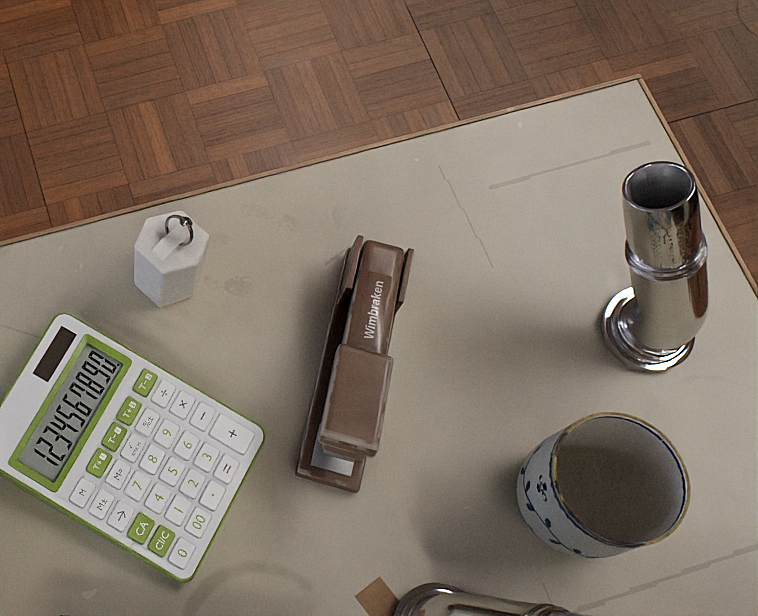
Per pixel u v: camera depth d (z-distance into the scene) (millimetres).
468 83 1602
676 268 572
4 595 618
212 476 626
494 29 1636
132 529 611
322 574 615
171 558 607
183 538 611
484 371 656
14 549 628
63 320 652
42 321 681
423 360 661
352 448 581
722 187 1521
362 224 697
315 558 619
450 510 626
